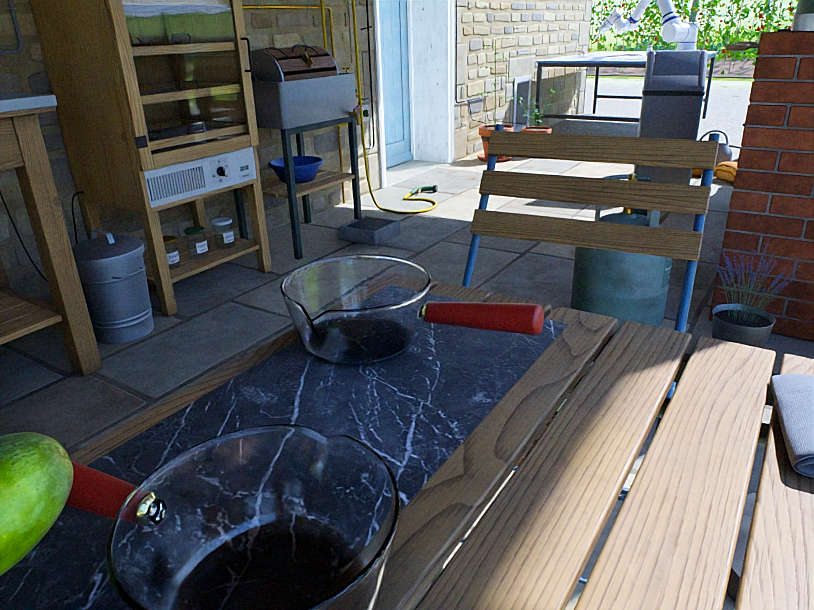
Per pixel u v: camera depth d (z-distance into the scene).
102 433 1.740
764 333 1.880
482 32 5.061
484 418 0.514
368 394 0.551
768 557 0.372
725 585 0.356
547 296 2.522
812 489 0.424
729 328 1.901
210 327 2.350
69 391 1.952
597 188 1.142
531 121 6.291
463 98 5.030
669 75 4.000
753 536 0.388
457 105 4.956
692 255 1.058
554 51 6.431
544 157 1.195
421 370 0.587
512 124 5.901
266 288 2.690
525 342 0.632
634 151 1.126
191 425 0.516
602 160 1.148
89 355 2.030
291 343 0.648
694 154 1.083
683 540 0.386
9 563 0.282
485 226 1.219
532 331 0.540
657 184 1.100
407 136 5.078
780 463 0.450
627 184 1.121
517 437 0.489
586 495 0.426
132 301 2.214
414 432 0.498
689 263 1.067
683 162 1.088
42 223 1.818
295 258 3.021
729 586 1.180
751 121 1.964
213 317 2.432
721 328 1.927
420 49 4.795
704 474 0.442
